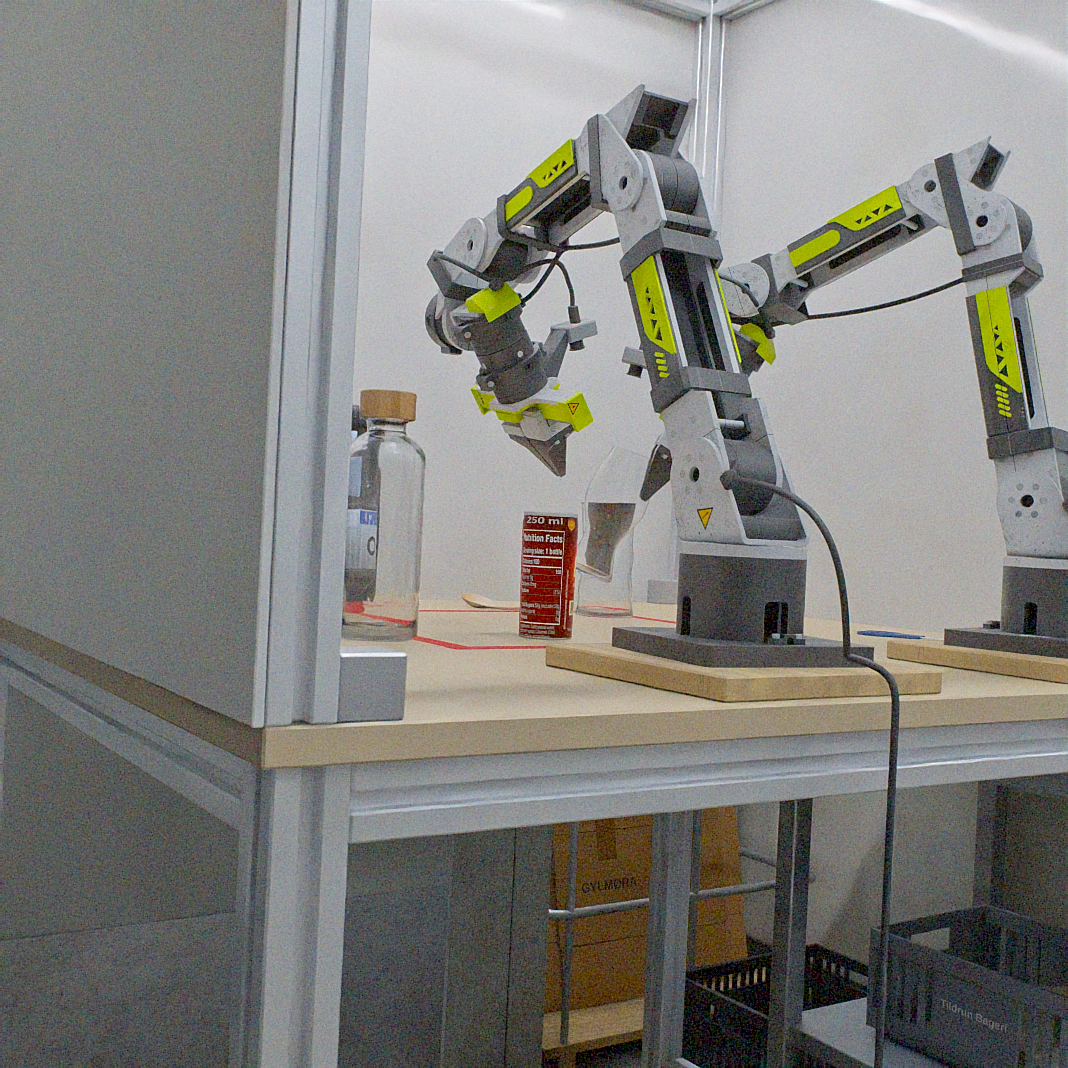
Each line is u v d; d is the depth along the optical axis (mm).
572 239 1880
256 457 647
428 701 762
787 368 1846
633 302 1035
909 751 925
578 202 1204
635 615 1648
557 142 1861
